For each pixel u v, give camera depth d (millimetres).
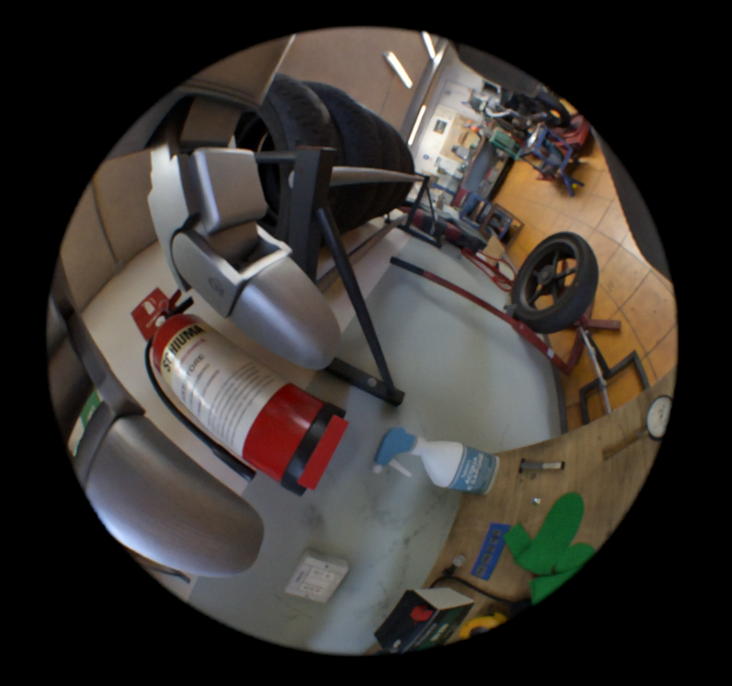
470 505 267
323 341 50
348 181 233
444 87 1256
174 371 185
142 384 252
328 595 115
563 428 500
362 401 406
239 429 179
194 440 253
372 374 450
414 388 455
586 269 327
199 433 189
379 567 192
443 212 1966
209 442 188
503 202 2393
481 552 145
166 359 186
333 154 125
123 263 363
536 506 132
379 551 218
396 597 133
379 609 106
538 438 445
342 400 397
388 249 834
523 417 483
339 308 542
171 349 191
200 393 183
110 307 280
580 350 579
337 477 303
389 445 286
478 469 263
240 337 412
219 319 421
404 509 284
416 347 531
